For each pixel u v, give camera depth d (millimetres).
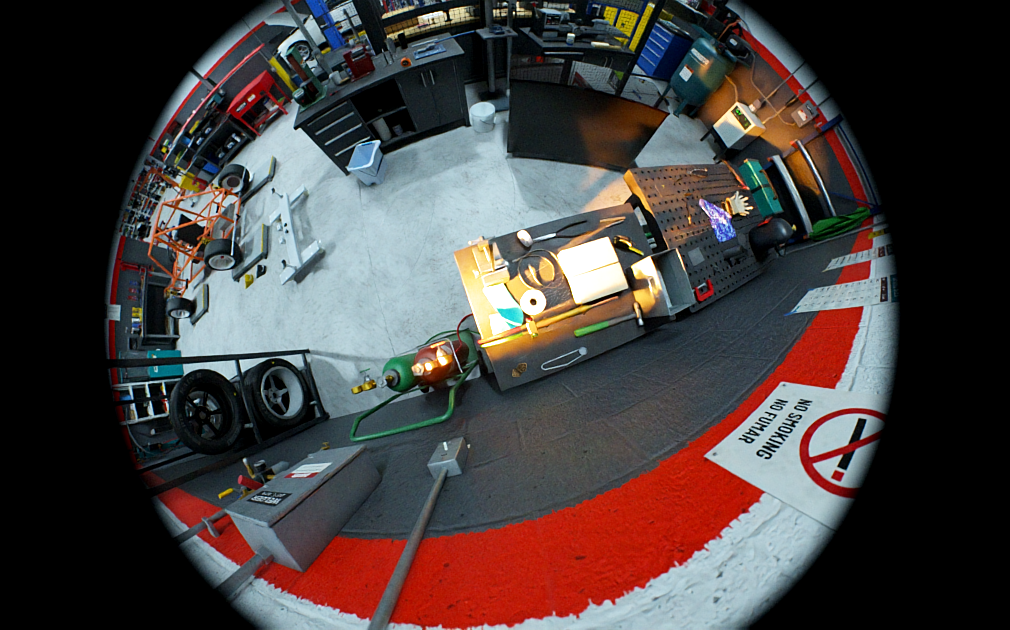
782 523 61
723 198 961
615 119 1262
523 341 924
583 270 878
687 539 126
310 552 182
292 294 1824
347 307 1816
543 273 942
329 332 1801
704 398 356
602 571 139
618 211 963
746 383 306
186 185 1568
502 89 1988
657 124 1185
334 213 1878
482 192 1883
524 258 946
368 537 258
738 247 815
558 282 940
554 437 495
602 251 884
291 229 1666
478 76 1885
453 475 447
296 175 1925
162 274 1389
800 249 987
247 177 1692
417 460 572
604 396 611
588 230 956
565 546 193
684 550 116
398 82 1167
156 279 1353
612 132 1404
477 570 183
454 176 1895
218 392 841
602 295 872
